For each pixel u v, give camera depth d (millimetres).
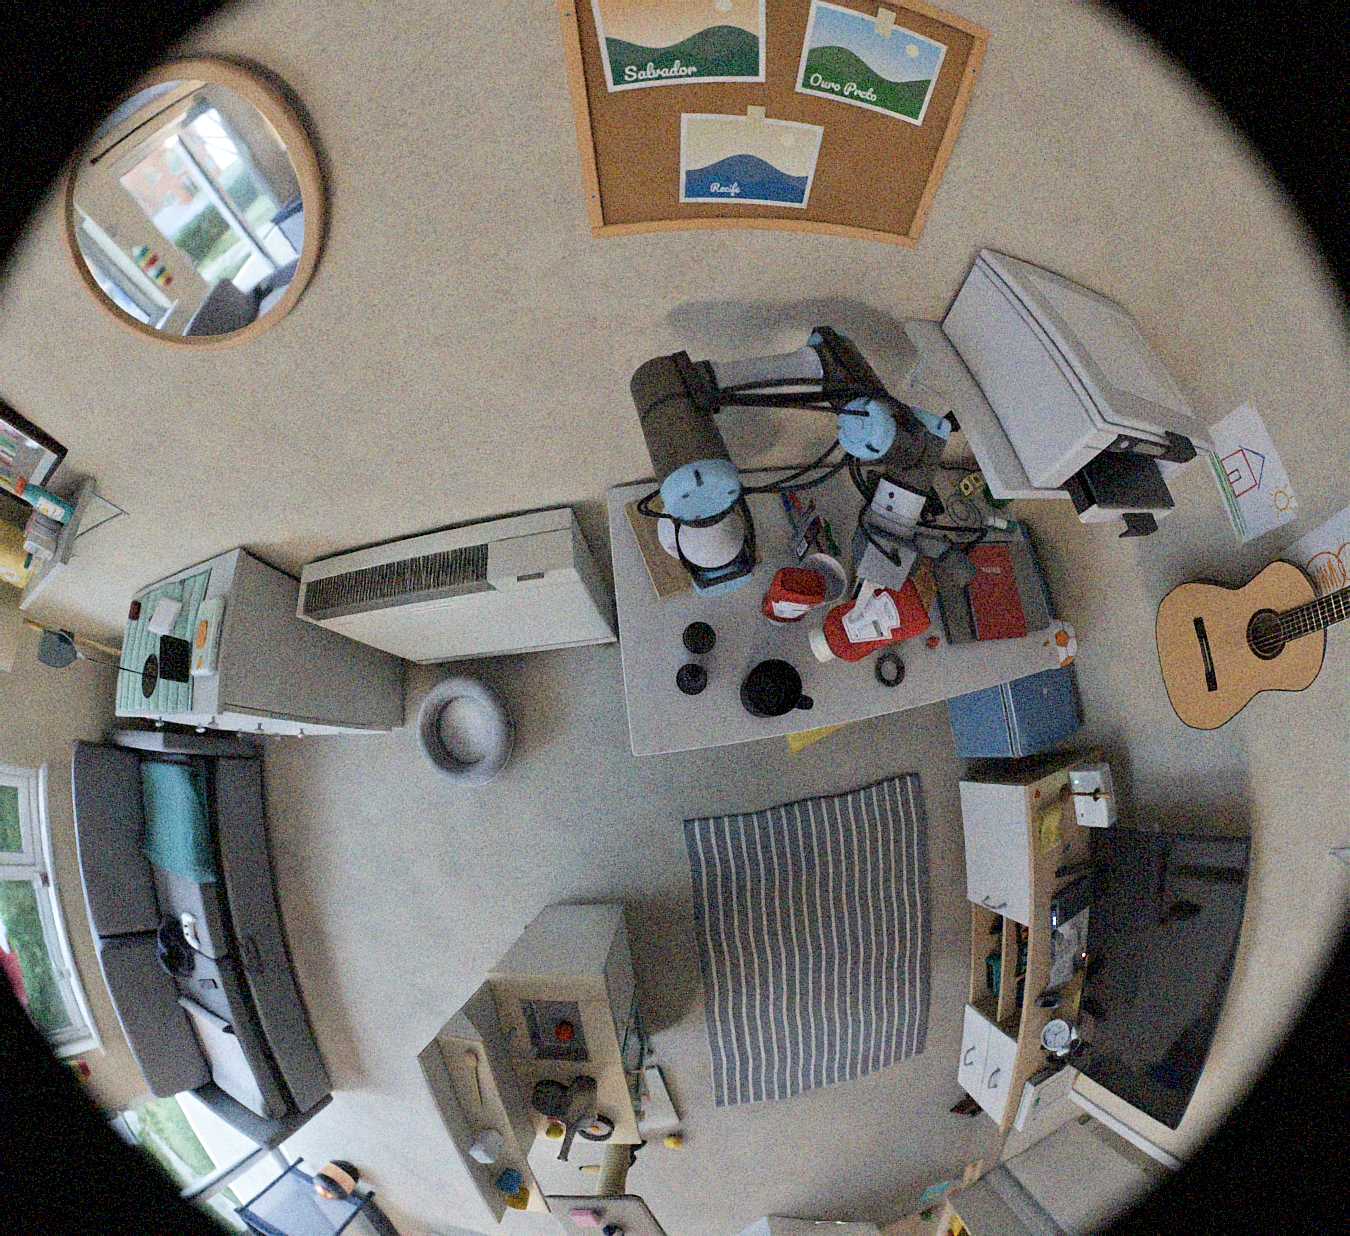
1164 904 448
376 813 1354
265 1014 797
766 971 1173
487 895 1275
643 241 384
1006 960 890
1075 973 679
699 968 1184
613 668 1507
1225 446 399
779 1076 1018
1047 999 673
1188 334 333
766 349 568
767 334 540
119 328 176
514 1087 627
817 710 729
